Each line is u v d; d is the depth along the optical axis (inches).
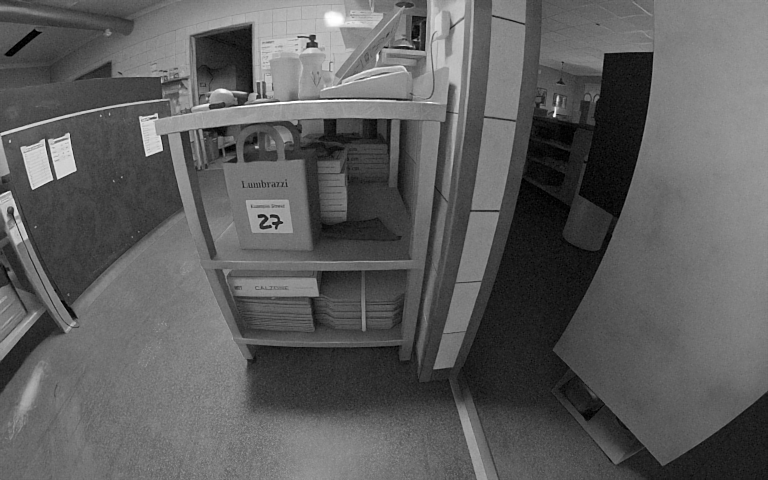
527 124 18.32
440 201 25.05
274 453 22.89
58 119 25.66
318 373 34.31
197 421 24.17
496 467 21.68
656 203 16.43
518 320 44.08
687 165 12.93
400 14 26.65
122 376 25.95
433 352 30.16
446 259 23.57
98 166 40.10
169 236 66.96
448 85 20.94
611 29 107.94
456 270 24.30
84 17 51.90
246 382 31.31
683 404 11.54
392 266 27.55
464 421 27.80
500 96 17.32
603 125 40.51
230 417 25.99
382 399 31.13
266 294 31.09
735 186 8.84
